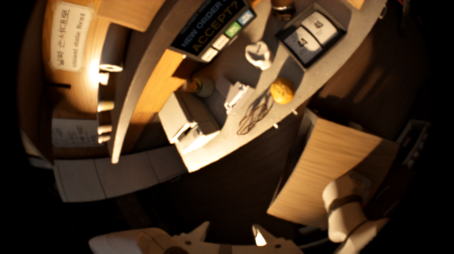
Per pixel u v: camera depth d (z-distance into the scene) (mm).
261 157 1235
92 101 325
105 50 142
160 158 1137
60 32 98
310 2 317
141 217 1371
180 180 1913
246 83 434
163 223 1791
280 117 365
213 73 512
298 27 342
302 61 336
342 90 864
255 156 1272
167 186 2160
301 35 330
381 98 587
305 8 329
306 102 1055
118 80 196
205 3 239
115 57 155
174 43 285
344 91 852
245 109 429
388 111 511
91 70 252
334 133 304
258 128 399
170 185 2094
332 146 301
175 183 1997
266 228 1012
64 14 82
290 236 792
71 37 138
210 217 1508
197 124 397
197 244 56
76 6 101
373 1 157
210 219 1504
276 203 366
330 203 194
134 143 866
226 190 1411
